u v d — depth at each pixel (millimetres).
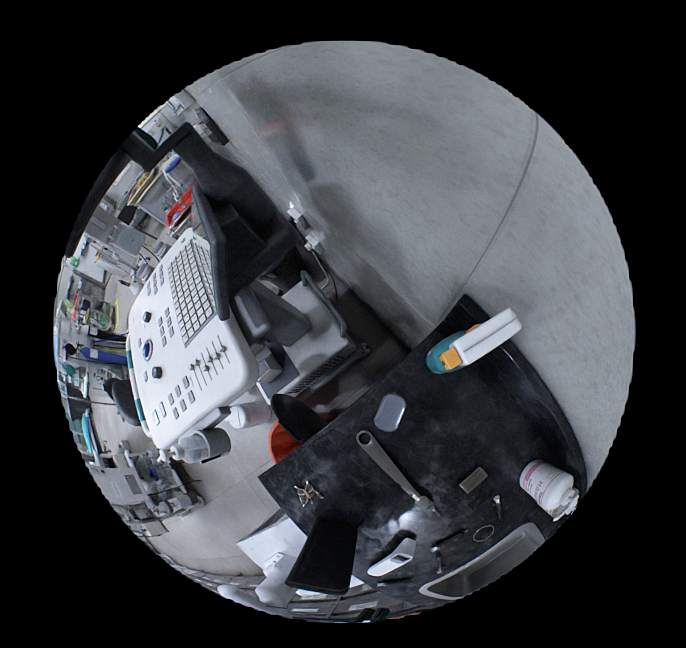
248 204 372
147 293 529
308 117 216
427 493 324
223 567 1086
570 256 99
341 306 1379
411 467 344
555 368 193
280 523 521
